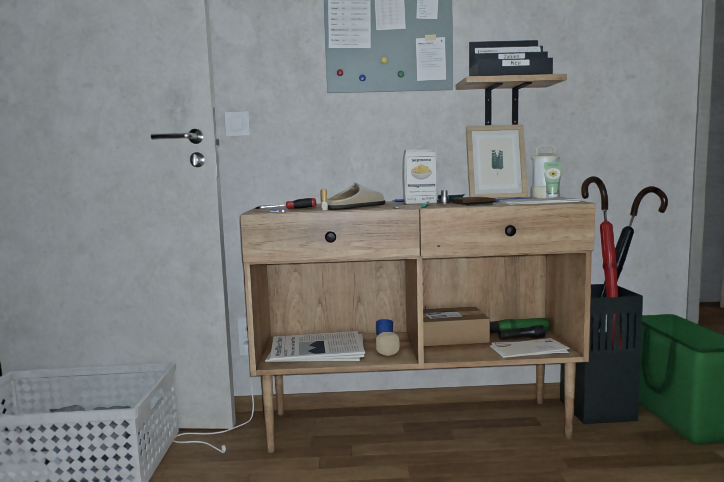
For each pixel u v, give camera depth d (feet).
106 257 6.199
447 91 6.475
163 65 5.855
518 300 6.795
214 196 6.012
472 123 6.536
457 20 6.370
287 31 6.322
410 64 6.390
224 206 6.568
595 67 6.497
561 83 6.508
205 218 6.053
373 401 6.922
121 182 6.066
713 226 11.163
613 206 6.730
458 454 5.717
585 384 6.217
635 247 6.809
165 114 5.926
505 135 6.476
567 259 6.077
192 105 5.892
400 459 5.654
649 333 6.421
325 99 6.440
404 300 6.746
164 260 6.154
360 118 6.483
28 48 5.935
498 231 5.462
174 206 6.060
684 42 6.493
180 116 5.917
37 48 5.928
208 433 6.314
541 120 6.559
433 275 6.716
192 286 6.173
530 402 6.895
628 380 6.247
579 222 5.478
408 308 6.484
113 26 5.837
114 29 5.840
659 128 6.620
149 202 6.074
